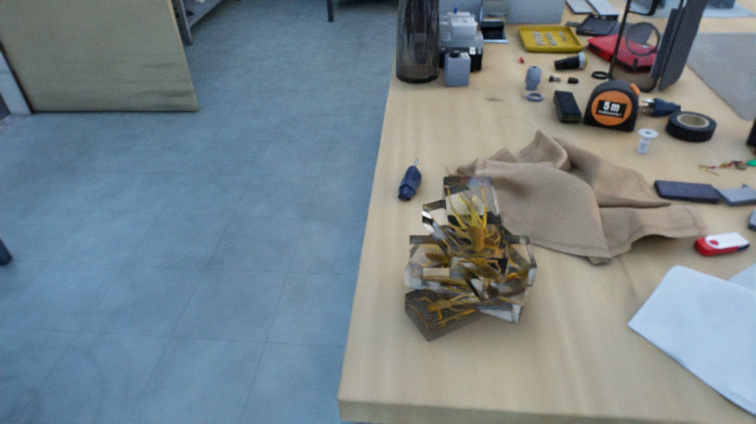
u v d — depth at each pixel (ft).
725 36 3.475
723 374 1.356
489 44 3.490
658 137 2.422
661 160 2.261
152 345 5.023
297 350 4.922
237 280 5.710
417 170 2.127
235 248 6.146
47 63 8.728
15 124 8.975
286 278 5.711
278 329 5.135
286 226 6.454
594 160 2.057
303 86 9.908
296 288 5.583
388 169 2.270
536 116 2.629
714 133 2.436
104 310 5.411
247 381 4.663
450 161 2.308
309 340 5.014
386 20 13.060
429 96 2.859
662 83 2.783
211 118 8.931
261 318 5.257
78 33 8.372
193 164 7.720
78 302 5.515
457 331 1.539
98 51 8.543
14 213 6.854
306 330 5.114
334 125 8.584
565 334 1.518
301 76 10.307
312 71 10.499
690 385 1.371
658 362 1.431
